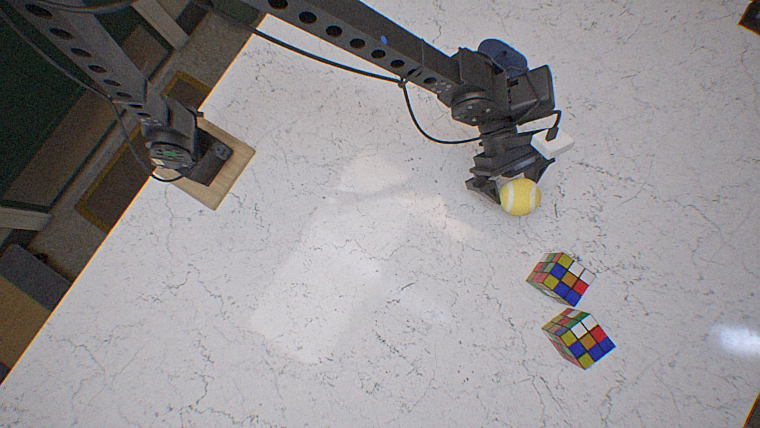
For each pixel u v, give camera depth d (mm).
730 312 629
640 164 671
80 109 1365
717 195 658
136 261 675
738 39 699
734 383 613
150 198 692
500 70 459
